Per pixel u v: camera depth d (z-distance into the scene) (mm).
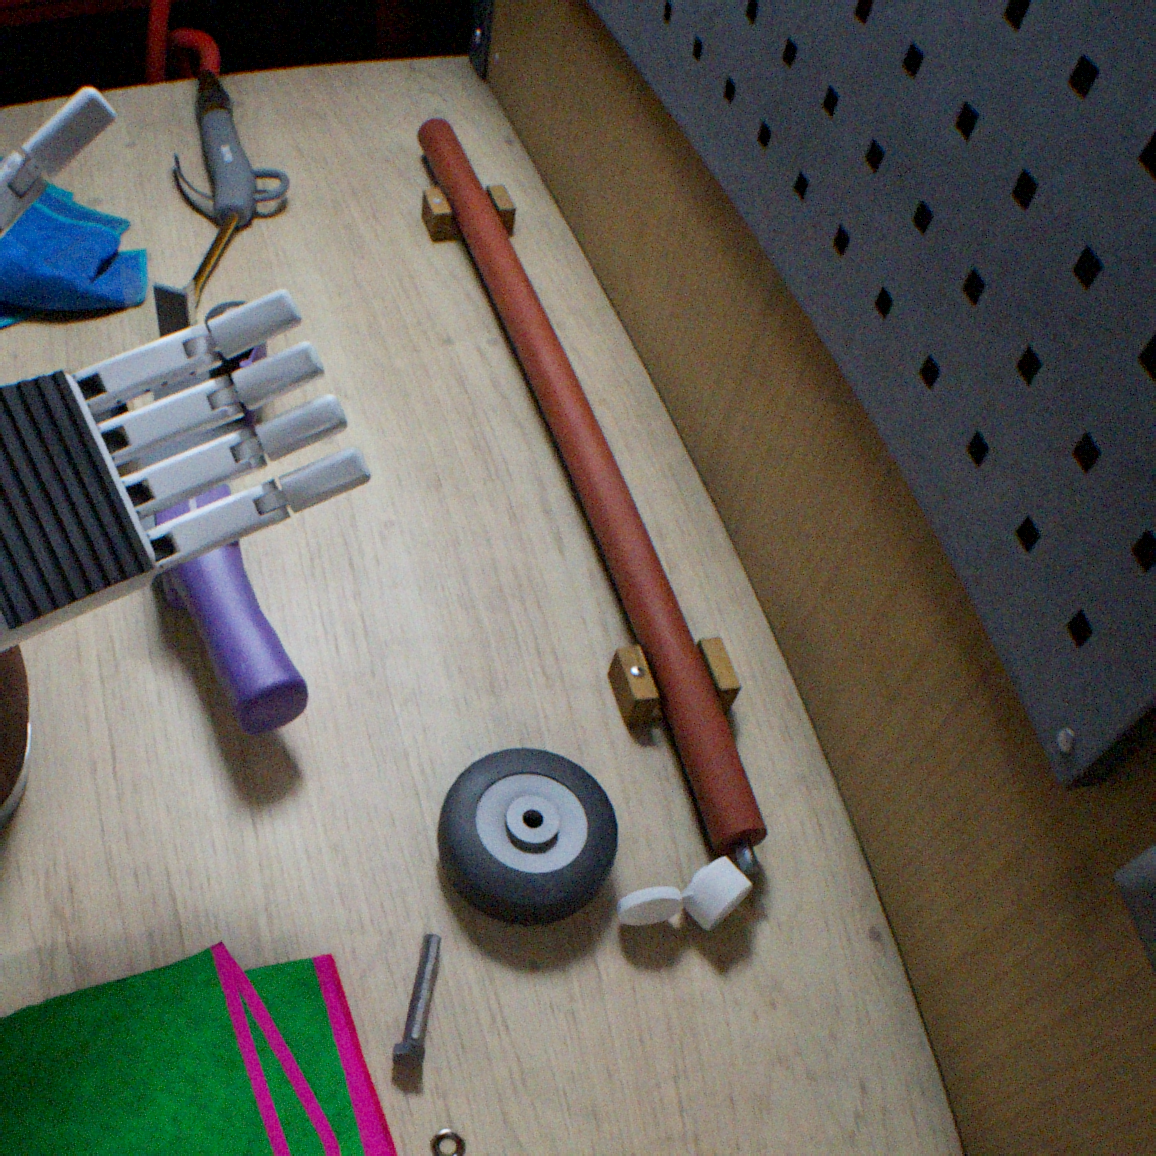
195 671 538
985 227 300
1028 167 274
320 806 513
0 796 479
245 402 368
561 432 563
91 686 536
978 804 408
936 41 291
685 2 423
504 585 556
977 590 357
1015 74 265
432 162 659
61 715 531
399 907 496
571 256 652
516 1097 468
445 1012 480
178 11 2313
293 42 2246
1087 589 304
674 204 522
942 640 408
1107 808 335
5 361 619
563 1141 461
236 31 2269
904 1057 472
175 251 654
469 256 651
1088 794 343
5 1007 482
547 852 476
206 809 513
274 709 488
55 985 485
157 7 694
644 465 586
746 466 529
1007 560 338
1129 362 262
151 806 514
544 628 547
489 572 559
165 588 531
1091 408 281
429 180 682
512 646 543
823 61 348
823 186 375
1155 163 244
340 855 505
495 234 615
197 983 465
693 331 544
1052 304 283
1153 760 309
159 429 364
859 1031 476
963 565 362
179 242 657
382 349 618
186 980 465
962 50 282
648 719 525
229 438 372
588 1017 479
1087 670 312
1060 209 268
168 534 380
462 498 576
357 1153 449
